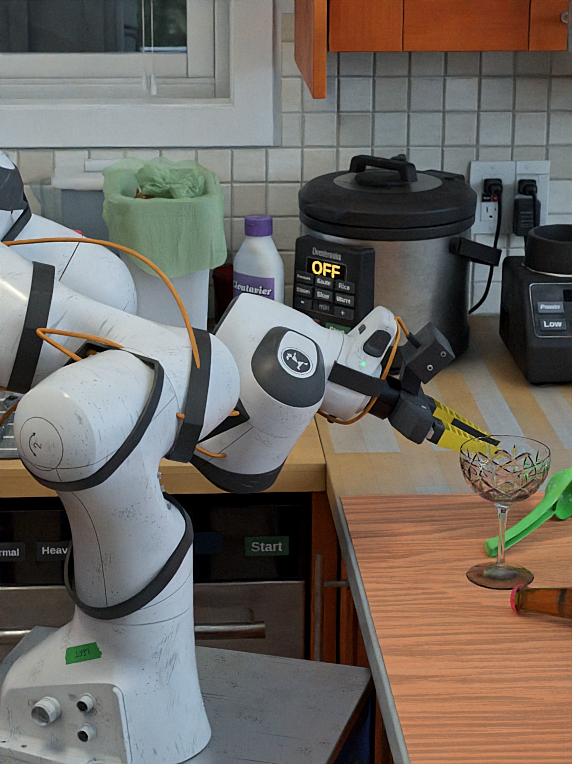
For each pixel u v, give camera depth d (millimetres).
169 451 1782
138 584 1785
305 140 2977
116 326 1805
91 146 2950
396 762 1780
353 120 2973
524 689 1860
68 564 1838
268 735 1892
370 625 1997
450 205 2743
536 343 2713
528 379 2729
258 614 2547
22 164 2958
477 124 2991
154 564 1783
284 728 1906
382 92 2963
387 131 2982
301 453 2480
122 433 1699
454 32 2610
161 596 1797
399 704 1830
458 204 2754
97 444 1681
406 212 2712
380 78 2957
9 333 1786
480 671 1896
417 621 2003
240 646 2559
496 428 2576
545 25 2616
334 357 2150
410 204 2721
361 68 2950
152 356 1766
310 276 2778
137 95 2996
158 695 1821
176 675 1830
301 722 1918
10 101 2965
